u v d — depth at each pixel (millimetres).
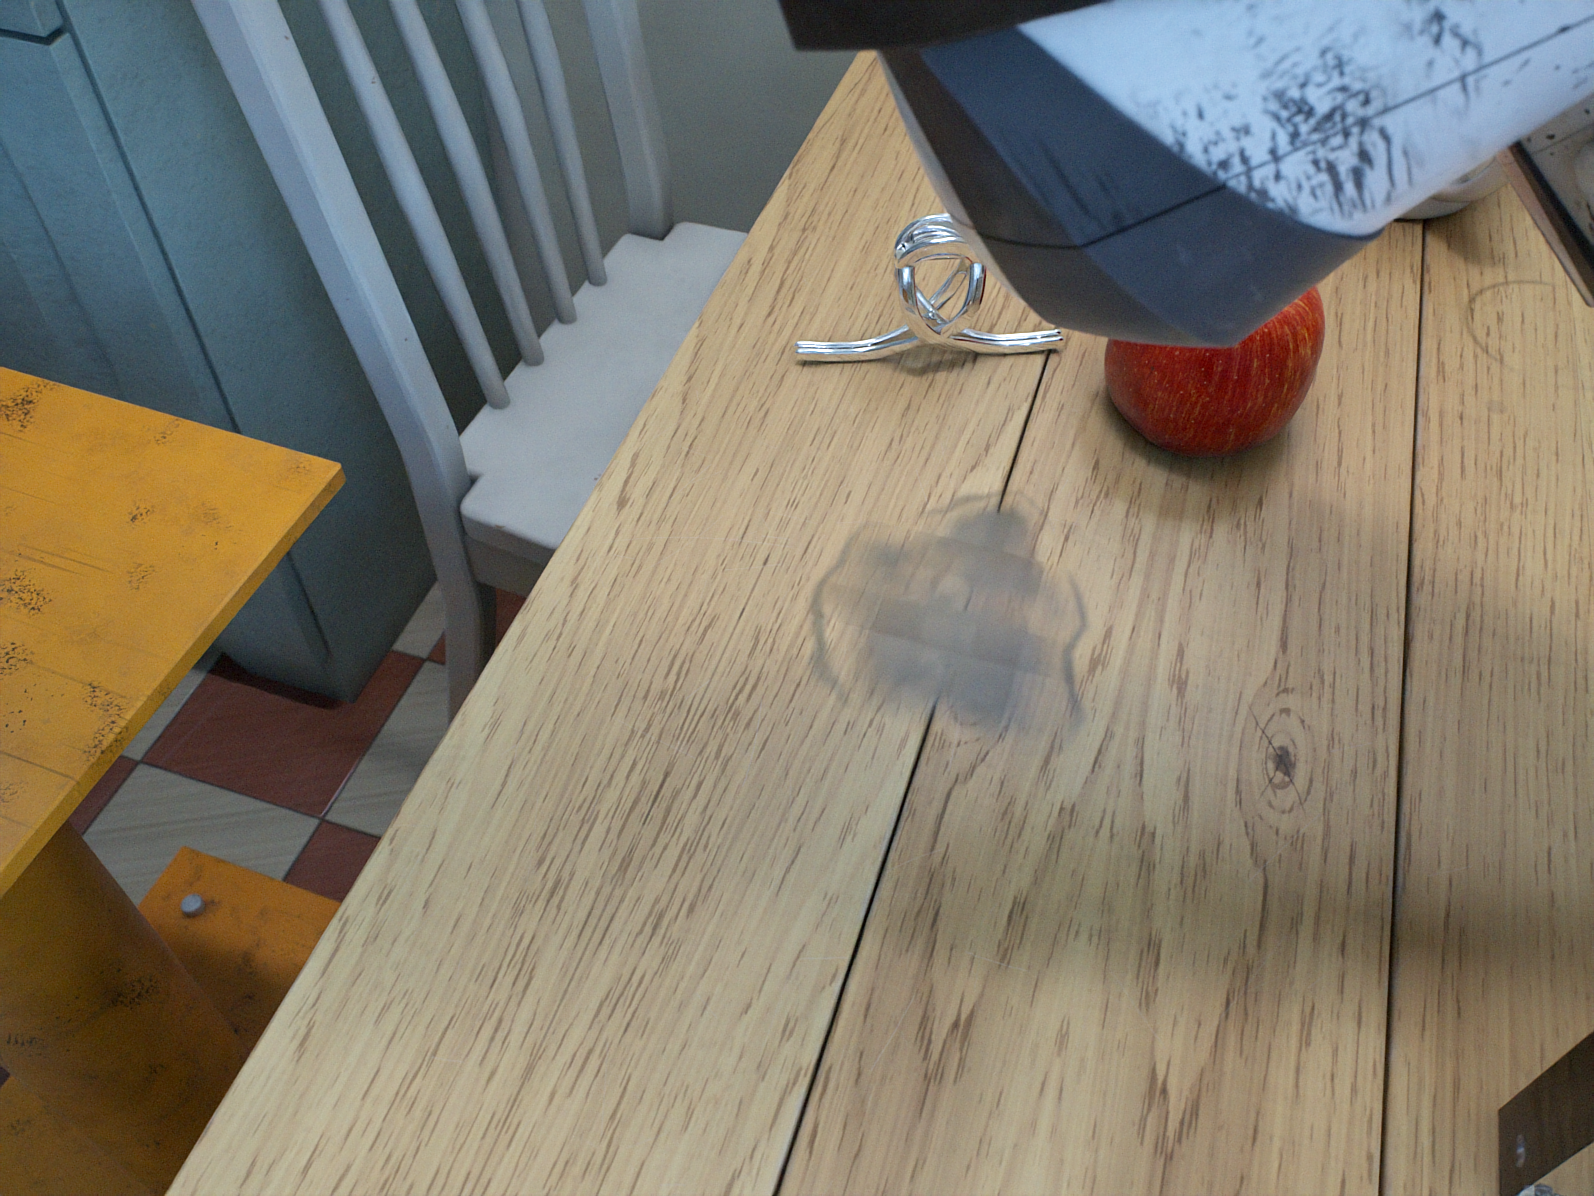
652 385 962
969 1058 352
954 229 499
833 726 420
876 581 458
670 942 372
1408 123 204
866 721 421
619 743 415
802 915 378
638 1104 343
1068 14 203
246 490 580
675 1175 332
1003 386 526
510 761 410
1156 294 223
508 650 437
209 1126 338
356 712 1333
